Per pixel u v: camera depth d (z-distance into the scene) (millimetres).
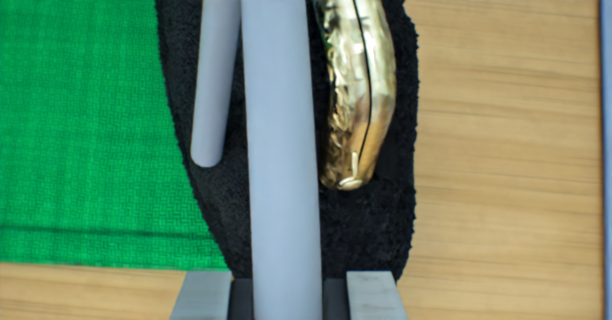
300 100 119
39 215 312
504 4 345
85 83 325
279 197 117
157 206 315
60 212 313
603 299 319
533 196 327
